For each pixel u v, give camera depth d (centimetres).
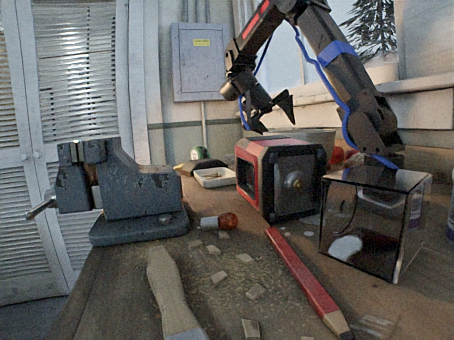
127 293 15.8
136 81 119.1
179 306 12.9
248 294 15.3
